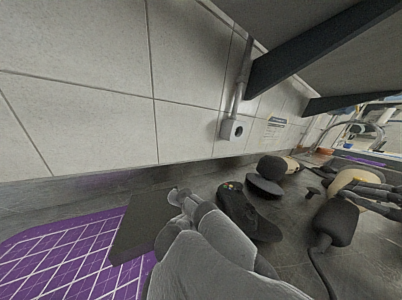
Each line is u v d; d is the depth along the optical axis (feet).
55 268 0.382
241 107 1.092
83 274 0.376
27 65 0.419
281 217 0.728
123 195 0.750
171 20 0.568
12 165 0.505
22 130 0.480
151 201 0.612
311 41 0.571
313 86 1.307
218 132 1.078
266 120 1.420
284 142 2.045
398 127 6.513
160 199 0.633
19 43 0.393
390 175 2.195
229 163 1.323
